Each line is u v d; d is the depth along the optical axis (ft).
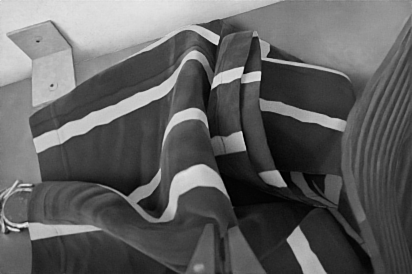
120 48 0.897
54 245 0.571
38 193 0.577
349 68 0.772
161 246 0.422
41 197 0.565
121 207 0.490
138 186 0.635
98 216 0.474
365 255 0.559
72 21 0.757
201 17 0.909
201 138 0.501
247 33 0.673
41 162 0.665
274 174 0.514
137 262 0.553
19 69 0.822
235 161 0.552
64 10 0.722
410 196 0.599
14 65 0.804
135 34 0.872
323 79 0.689
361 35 0.819
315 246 0.558
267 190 0.540
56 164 0.662
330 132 0.620
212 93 0.634
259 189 0.562
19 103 0.743
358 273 0.527
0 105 0.741
